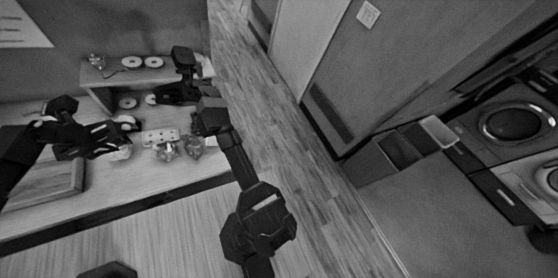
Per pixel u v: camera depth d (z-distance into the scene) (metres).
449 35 0.944
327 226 1.576
